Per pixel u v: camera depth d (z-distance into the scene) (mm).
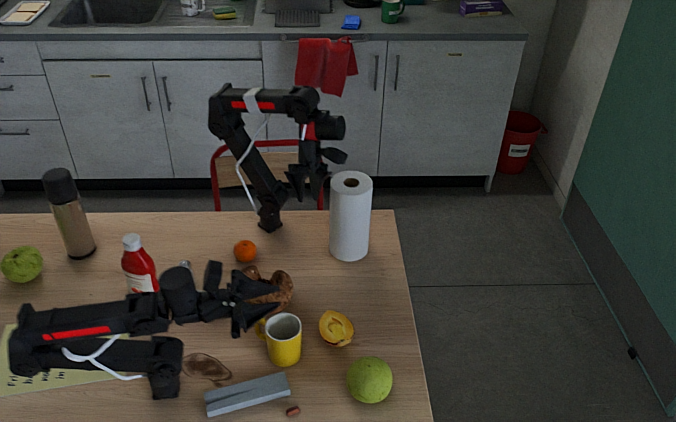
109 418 1196
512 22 2598
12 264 1448
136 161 2863
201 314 1099
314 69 2485
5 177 2896
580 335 2320
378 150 2870
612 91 2373
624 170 2288
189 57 2553
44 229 1668
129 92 2629
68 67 2543
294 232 1672
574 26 2815
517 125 3250
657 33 2058
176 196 3016
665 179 2022
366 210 1488
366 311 1437
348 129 2789
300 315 1424
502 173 3224
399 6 2539
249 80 2612
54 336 1073
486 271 2604
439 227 2845
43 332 1061
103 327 1076
